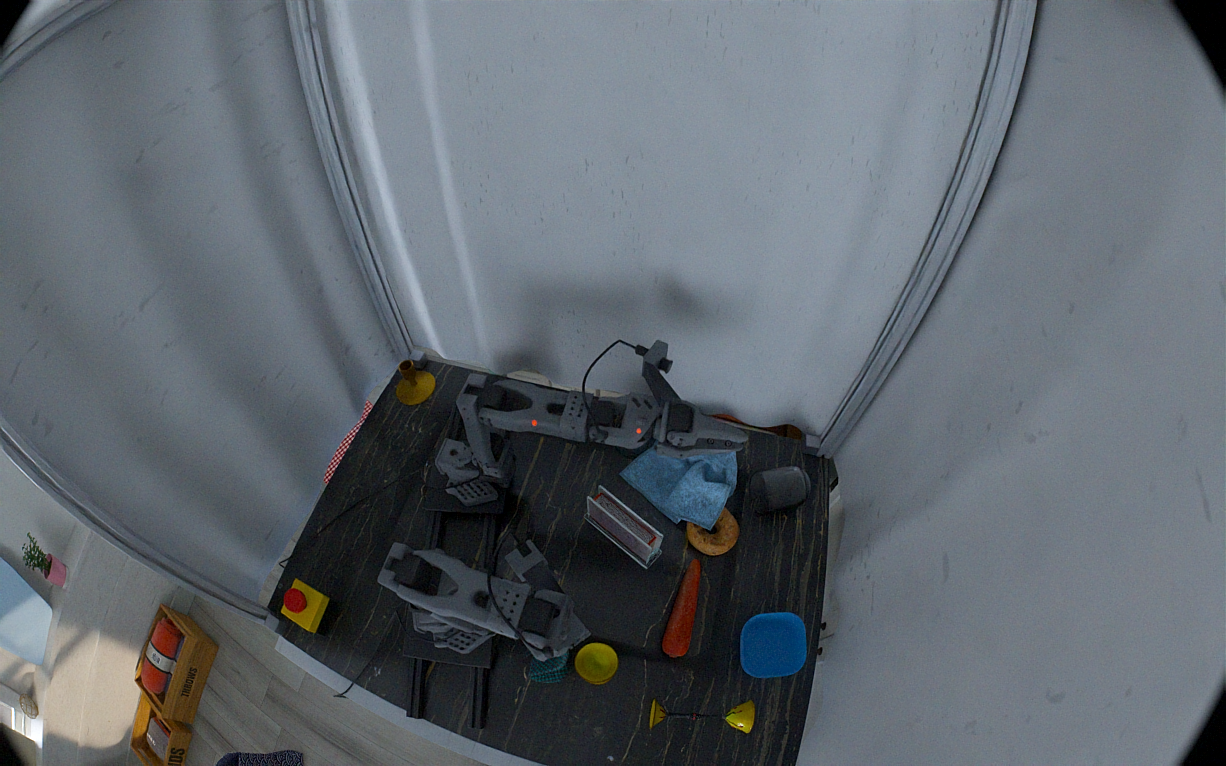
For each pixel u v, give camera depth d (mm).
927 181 405
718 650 582
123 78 175
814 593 629
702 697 537
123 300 291
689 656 579
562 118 490
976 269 384
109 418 297
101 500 280
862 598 543
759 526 710
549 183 568
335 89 501
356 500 729
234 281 480
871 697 396
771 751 471
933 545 400
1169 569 74
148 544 327
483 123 523
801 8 309
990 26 218
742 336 692
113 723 540
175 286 369
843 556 636
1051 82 184
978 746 177
